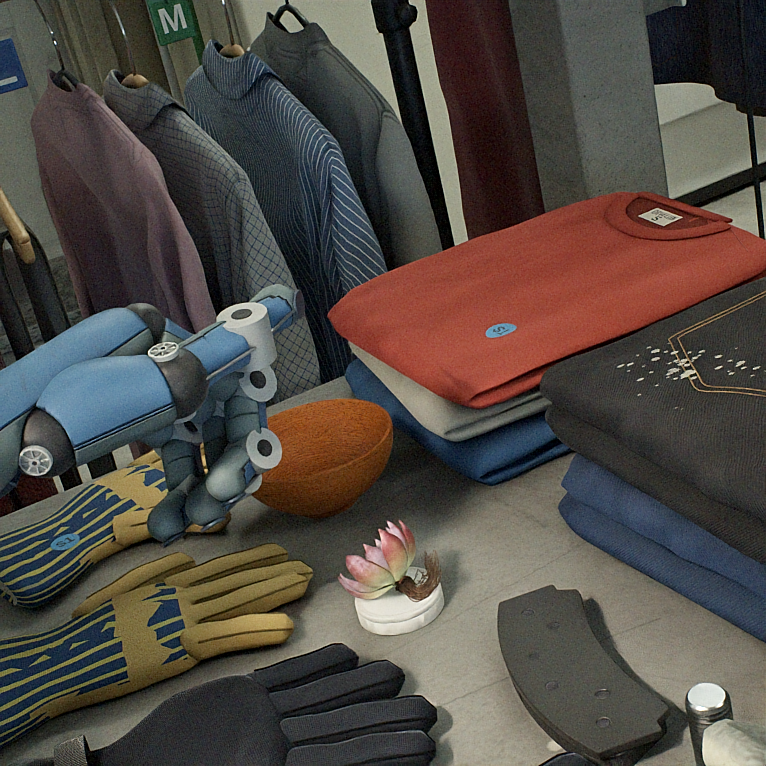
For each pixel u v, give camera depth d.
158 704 0.827
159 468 1.069
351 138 1.440
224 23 2.979
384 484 1.010
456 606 0.847
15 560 0.985
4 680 0.852
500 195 1.783
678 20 1.763
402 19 1.515
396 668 0.775
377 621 0.833
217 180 1.306
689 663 0.751
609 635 0.788
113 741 0.805
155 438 0.827
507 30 1.591
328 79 1.420
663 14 1.771
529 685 0.736
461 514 0.946
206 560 0.969
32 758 0.770
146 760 0.729
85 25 3.452
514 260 1.109
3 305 1.425
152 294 1.466
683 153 3.462
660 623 0.788
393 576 0.834
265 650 0.852
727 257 1.018
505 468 0.969
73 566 0.975
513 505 0.941
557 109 1.280
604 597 0.822
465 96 1.768
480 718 0.748
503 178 1.768
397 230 1.381
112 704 0.839
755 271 1.002
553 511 0.922
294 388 1.359
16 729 0.819
